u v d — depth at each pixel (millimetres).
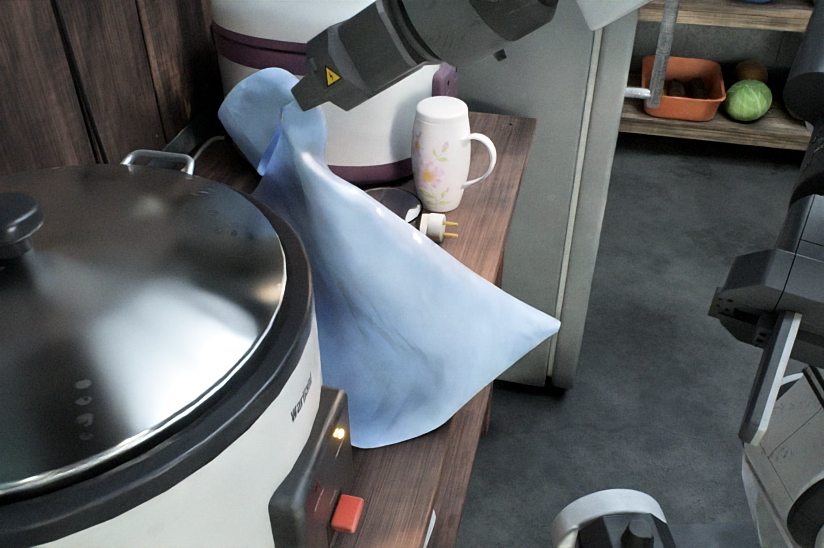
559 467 1588
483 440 1647
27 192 543
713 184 2498
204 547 450
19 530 371
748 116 2498
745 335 395
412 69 558
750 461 888
